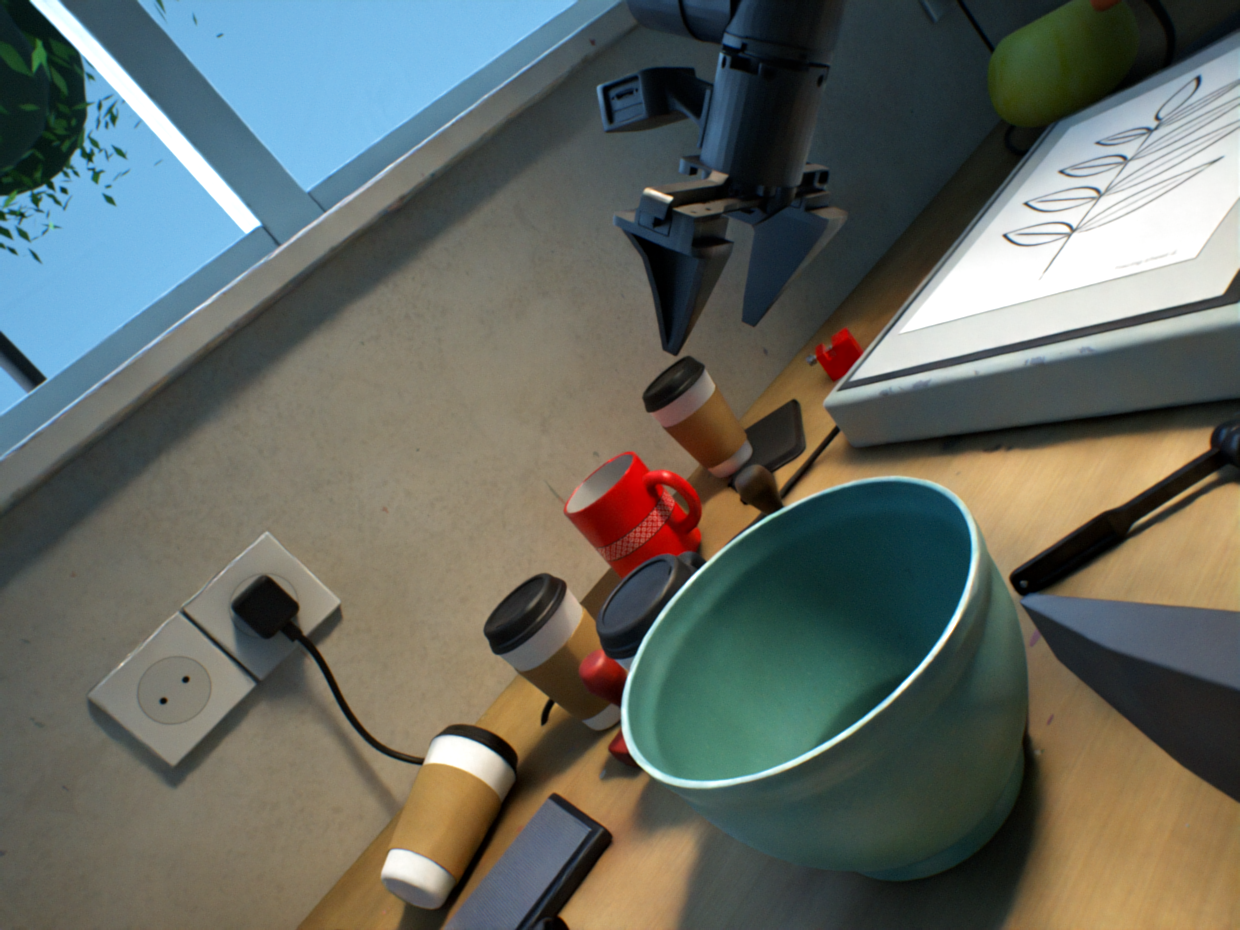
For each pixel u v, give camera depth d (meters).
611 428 0.807
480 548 0.736
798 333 0.926
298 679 0.660
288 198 0.815
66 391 0.718
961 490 0.503
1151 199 0.507
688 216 0.393
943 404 0.531
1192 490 0.378
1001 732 0.274
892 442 0.593
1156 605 0.075
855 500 0.372
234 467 0.649
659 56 0.863
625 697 0.353
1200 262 0.418
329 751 0.667
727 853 0.399
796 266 0.499
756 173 0.423
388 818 0.685
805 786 0.258
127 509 0.613
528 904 0.449
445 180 0.745
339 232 0.671
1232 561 0.335
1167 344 0.399
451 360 0.736
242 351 0.657
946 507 0.322
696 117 0.445
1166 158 0.538
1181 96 0.604
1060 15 0.837
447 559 0.722
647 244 0.437
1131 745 0.303
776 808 0.269
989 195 0.895
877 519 0.370
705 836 0.418
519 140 0.781
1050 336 0.465
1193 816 0.271
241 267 0.792
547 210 0.790
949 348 0.538
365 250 0.707
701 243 0.403
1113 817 0.287
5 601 0.574
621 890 0.429
